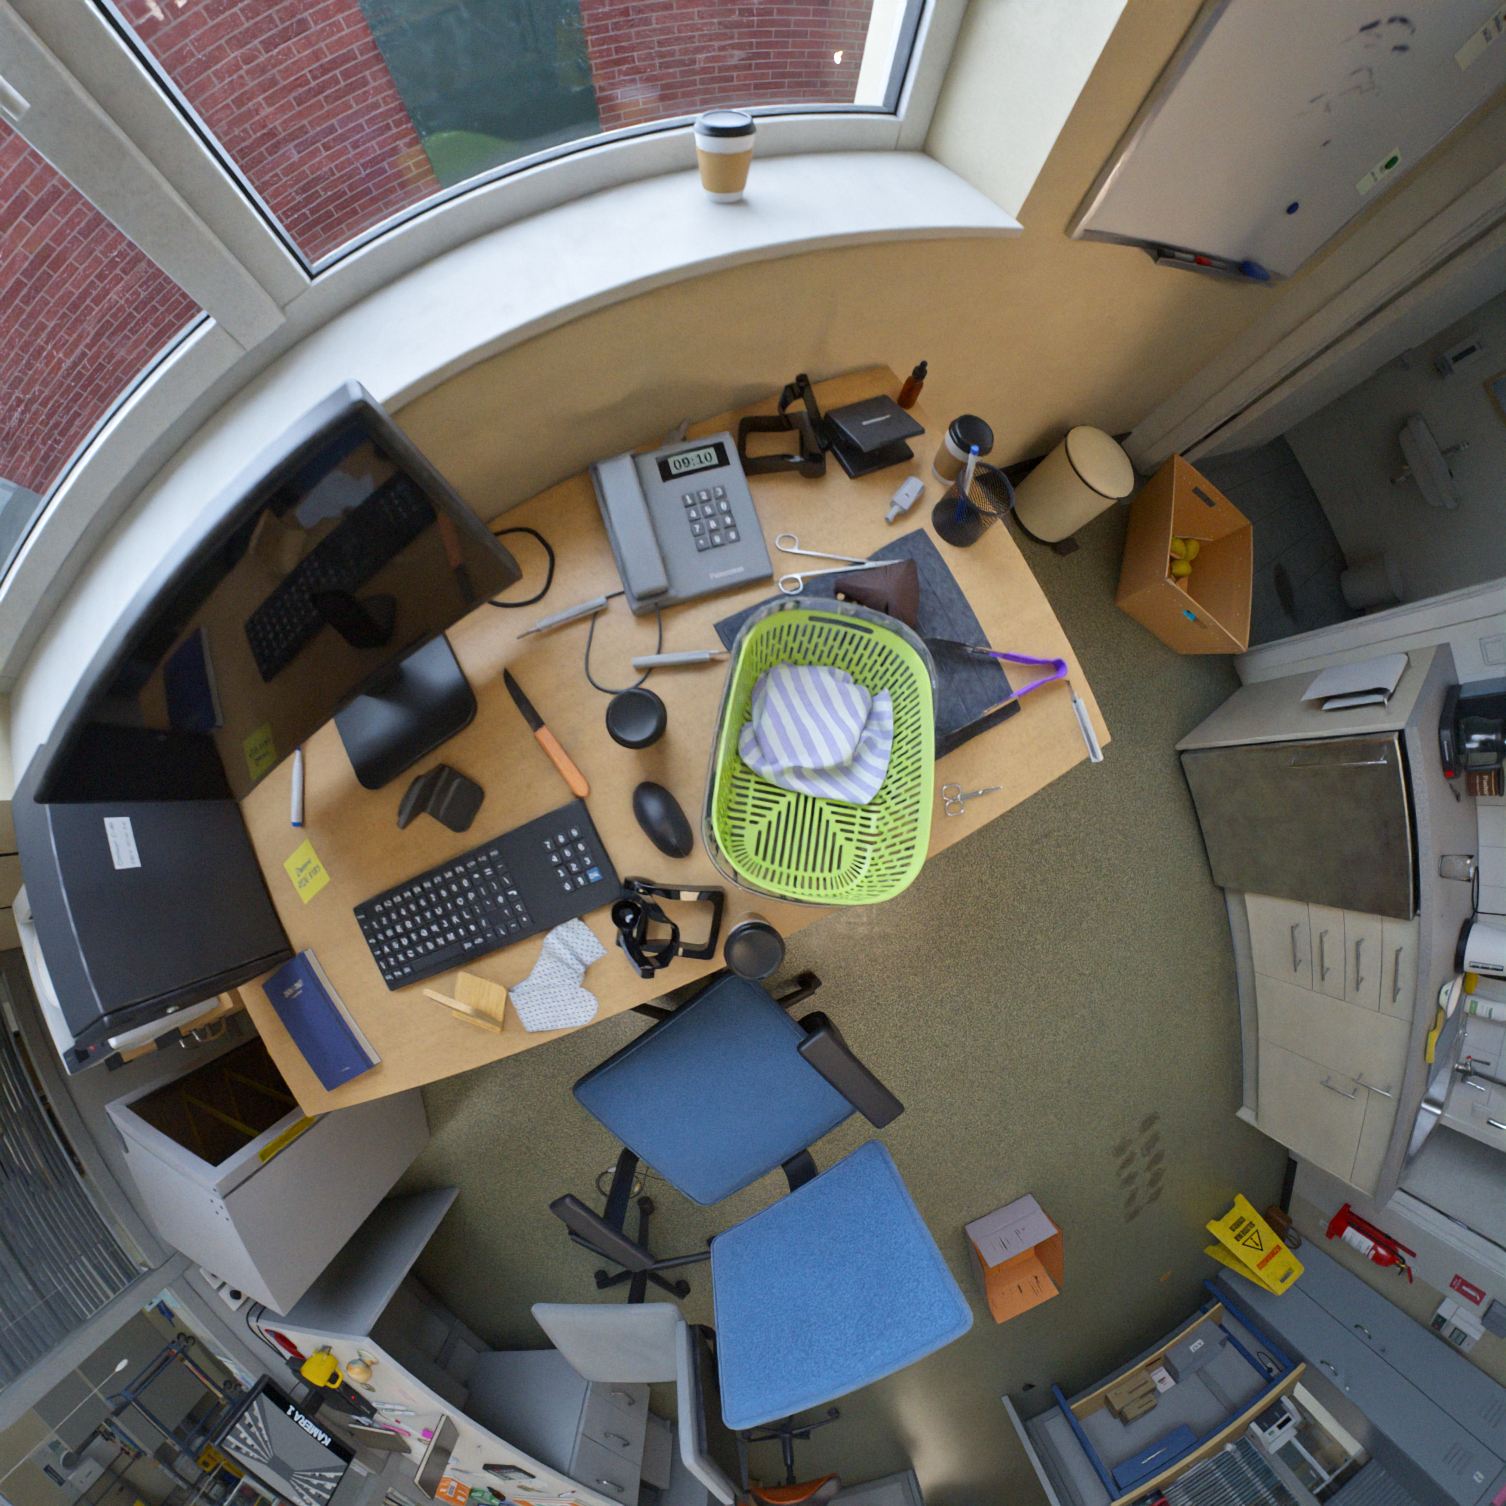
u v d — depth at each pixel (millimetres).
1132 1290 1255
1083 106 164
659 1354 826
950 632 616
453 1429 531
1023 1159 1305
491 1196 1298
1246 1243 1007
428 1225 1084
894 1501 970
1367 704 655
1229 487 1404
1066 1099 1314
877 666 560
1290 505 1409
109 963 288
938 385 758
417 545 365
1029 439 1152
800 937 1337
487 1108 1313
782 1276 590
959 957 1335
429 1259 1279
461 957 588
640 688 517
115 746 261
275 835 608
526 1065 1320
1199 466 1298
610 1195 773
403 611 433
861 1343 405
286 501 236
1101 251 415
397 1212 1181
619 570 589
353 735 601
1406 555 989
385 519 314
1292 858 924
